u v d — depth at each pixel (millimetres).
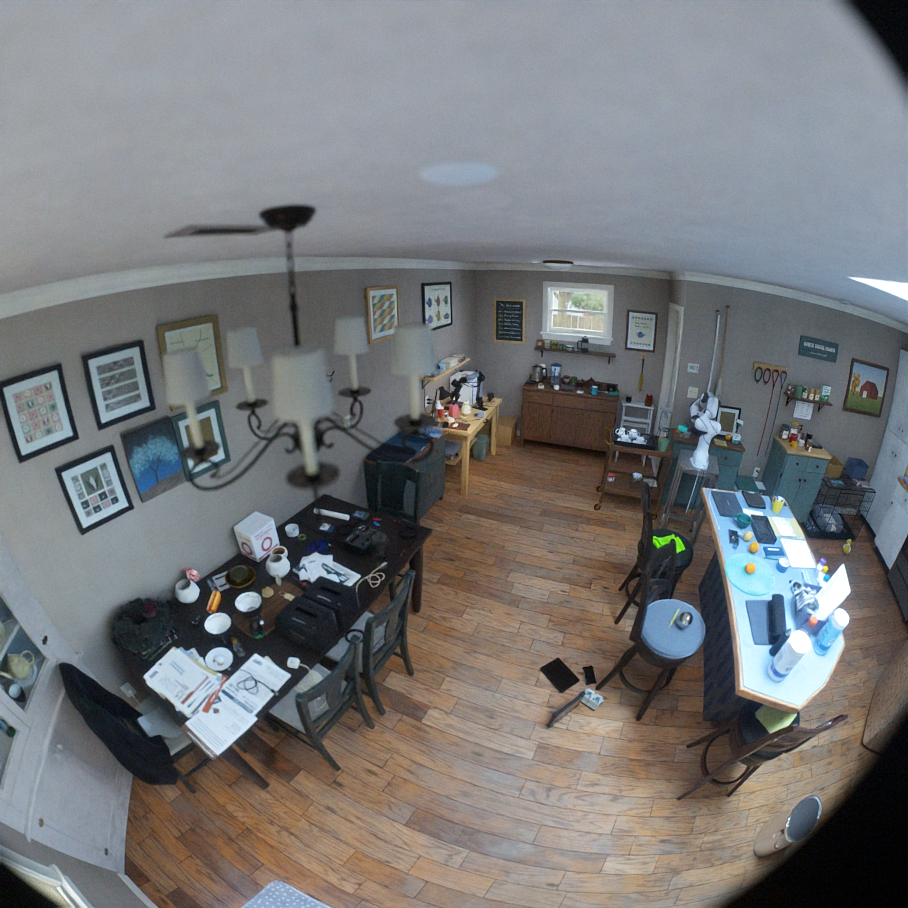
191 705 1022
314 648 1421
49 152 201
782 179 248
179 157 341
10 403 953
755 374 2643
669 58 139
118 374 1398
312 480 675
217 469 833
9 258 479
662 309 3871
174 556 1718
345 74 228
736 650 881
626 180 481
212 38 145
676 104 201
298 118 306
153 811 808
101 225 530
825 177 171
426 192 696
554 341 4676
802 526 2249
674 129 252
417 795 1177
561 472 4298
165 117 235
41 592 1029
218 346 1853
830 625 567
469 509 3763
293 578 1911
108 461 1379
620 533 3065
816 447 2146
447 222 1125
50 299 1061
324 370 621
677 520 3048
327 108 291
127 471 1480
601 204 696
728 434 2896
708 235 808
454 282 4478
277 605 1694
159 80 174
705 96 167
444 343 4410
